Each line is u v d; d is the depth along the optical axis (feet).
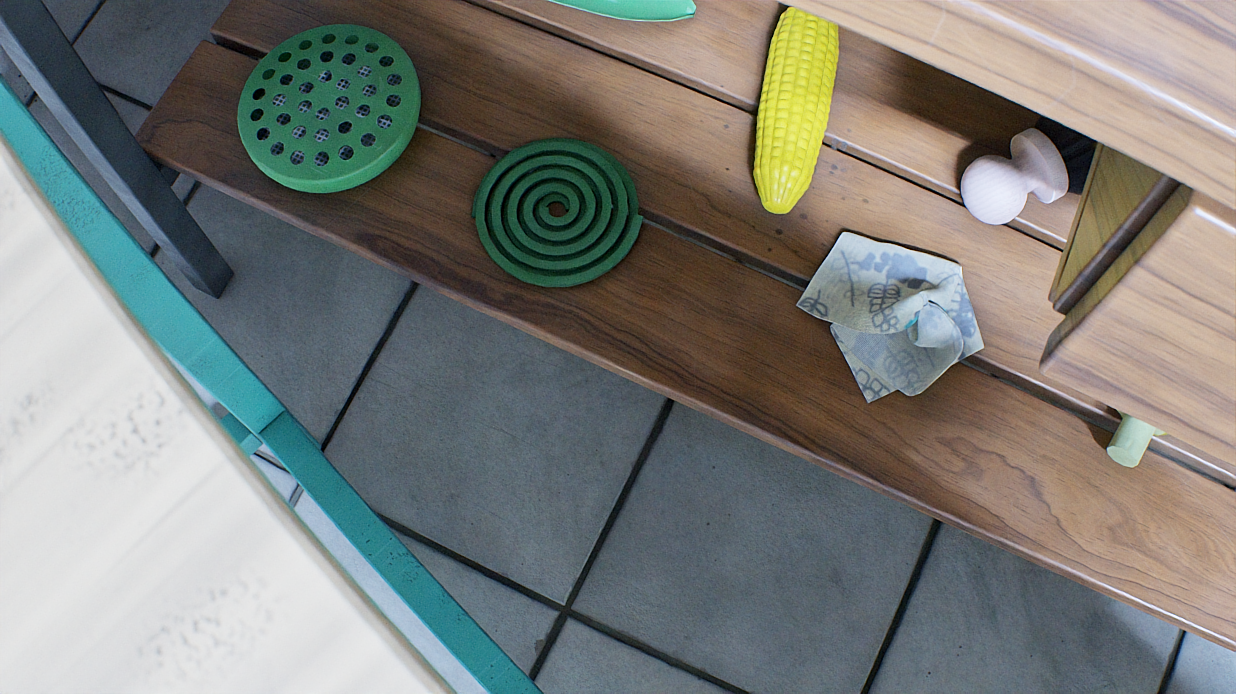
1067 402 2.542
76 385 0.561
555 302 2.589
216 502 0.541
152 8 3.728
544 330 2.567
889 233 2.653
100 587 0.526
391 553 2.669
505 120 2.745
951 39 0.831
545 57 2.807
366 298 3.362
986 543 3.130
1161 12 0.792
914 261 2.592
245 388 2.555
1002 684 2.997
